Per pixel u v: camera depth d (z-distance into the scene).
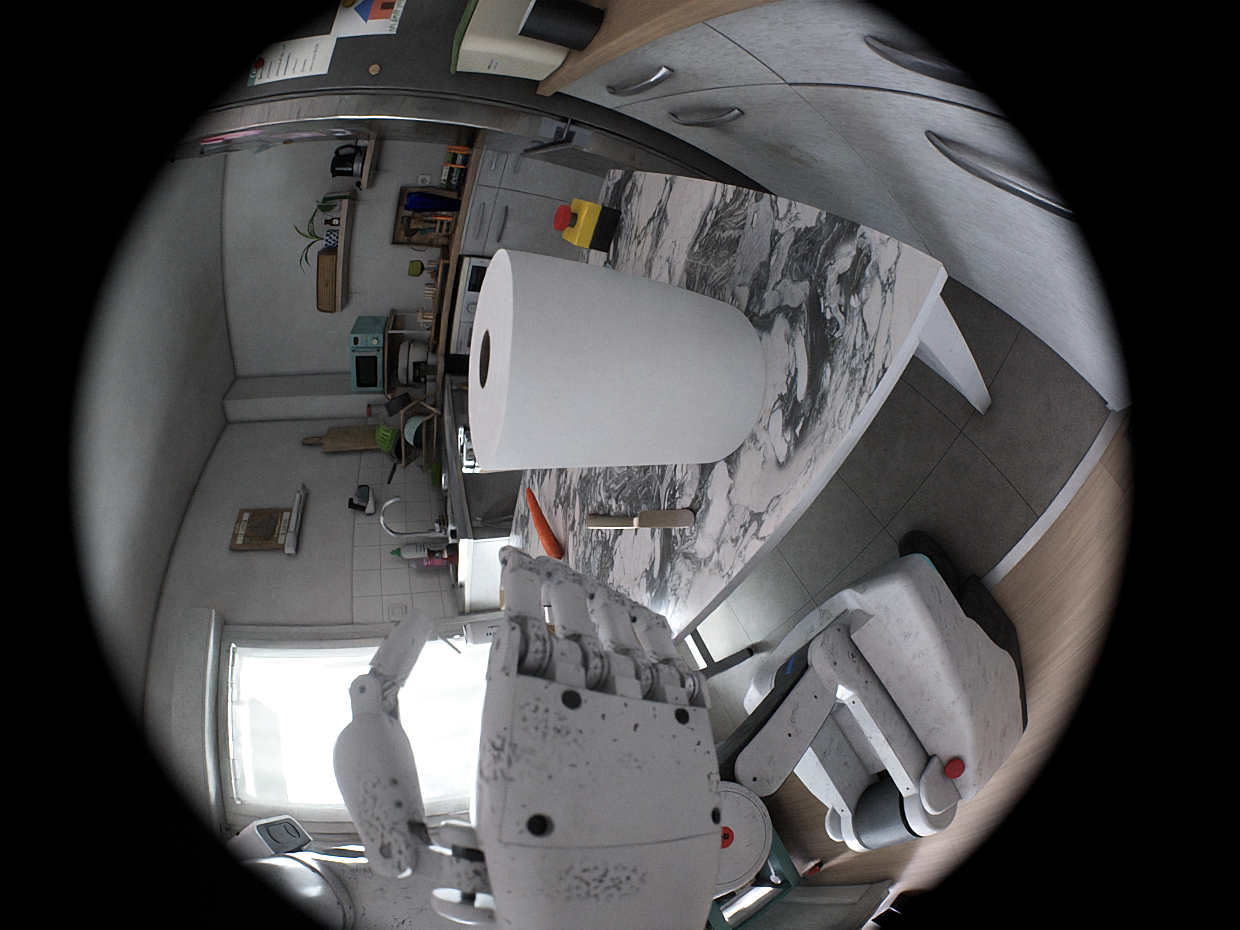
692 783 0.080
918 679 0.406
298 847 0.171
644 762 0.080
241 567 1.266
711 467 0.342
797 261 0.237
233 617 1.078
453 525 1.743
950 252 0.394
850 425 0.216
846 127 0.255
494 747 0.070
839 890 0.537
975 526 0.564
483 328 0.260
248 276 1.550
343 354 2.309
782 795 0.955
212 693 0.753
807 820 0.822
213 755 0.573
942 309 0.187
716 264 0.315
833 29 0.104
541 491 0.768
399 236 1.936
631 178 0.429
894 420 0.768
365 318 2.138
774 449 0.277
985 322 0.502
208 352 1.452
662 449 0.275
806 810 0.841
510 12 0.255
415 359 2.306
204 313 1.308
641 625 0.149
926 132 0.158
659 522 0.411
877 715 0.424
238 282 1.528
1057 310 0.215
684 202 0.343
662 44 0.234
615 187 0.468
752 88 0.274
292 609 1.273
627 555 0.478
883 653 0.479
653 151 0.683
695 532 0.363
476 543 1.315
